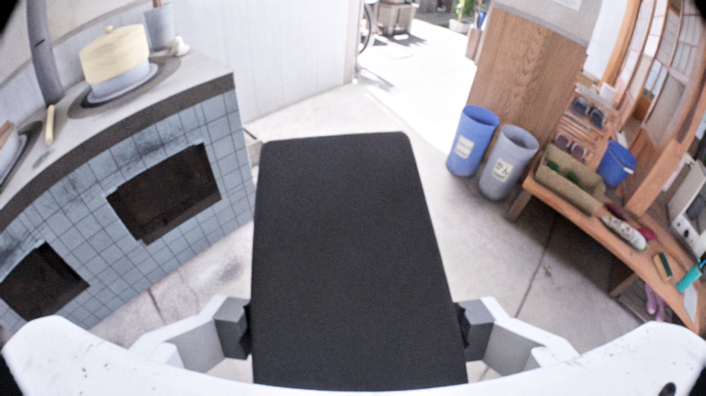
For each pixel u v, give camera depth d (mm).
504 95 1332
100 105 597
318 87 1988
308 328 81
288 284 88
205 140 798
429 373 71
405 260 92
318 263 92
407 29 3728
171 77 711
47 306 481
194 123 732
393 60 2743
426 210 104
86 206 554
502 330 73
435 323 79
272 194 106
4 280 296
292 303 85
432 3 5640
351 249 94
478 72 1371
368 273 90
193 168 801
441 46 3443
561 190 1055
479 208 1346
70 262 554
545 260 1139
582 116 1094
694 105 513
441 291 85
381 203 104
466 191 1425
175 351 57
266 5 1294
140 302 835
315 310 84
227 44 1277
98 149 525
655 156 851
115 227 666
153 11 782
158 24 836
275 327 81
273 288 87
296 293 87
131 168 636
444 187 1430
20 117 538
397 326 80
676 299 655
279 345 78
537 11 965
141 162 655
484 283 1049
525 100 1260
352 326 81
